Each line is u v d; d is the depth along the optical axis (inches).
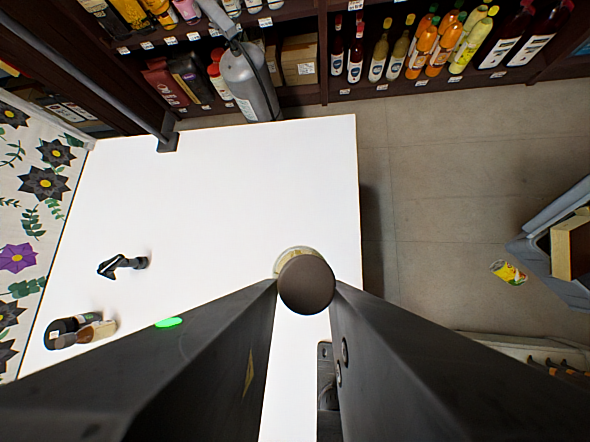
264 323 2.90
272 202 17.61
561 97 42.71
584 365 28.06
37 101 56.13
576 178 38.53
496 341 30.88
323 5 32.42
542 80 43.95
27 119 18.74
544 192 38.97
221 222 18.06
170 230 18.85
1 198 17.22
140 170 21.41
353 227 15.78
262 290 2.91
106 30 39.30
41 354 18.18
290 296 3.17
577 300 31.84
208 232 18.05
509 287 36.33
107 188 21.66
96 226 20.65
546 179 39.46
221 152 19.98
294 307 3.14
